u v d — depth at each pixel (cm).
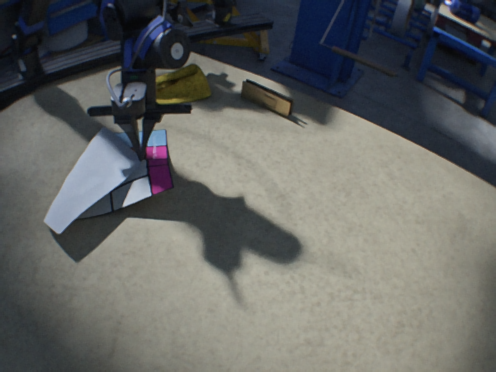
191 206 58.4
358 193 64.1
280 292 49.2
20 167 60.4
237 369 40.9
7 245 48.5
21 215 52.9
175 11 81.6
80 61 83.6
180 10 80.3
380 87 275.1
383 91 271.0
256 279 50.3
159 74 86.5
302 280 50.8
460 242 58.0
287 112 76.9
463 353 42.7
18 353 37.3
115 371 38.6
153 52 46.7
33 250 48.8
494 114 281.3
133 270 49.2
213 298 47.6
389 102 259.8
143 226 54.7
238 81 86.9
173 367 40.2
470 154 227.6
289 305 47.9
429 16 419.4
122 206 55.3
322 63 265.2
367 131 78.1
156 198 58.8
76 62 83.2
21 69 75.7
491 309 48.0
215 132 72.1
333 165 68.7
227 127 73.6
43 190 57.2
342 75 265.1
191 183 61.9
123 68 49.0
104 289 46.4
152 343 42.0
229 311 46.5
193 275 49.8
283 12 376.6
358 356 42.9
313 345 43.9
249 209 59.2
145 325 43.7
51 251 49.3
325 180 65.6
